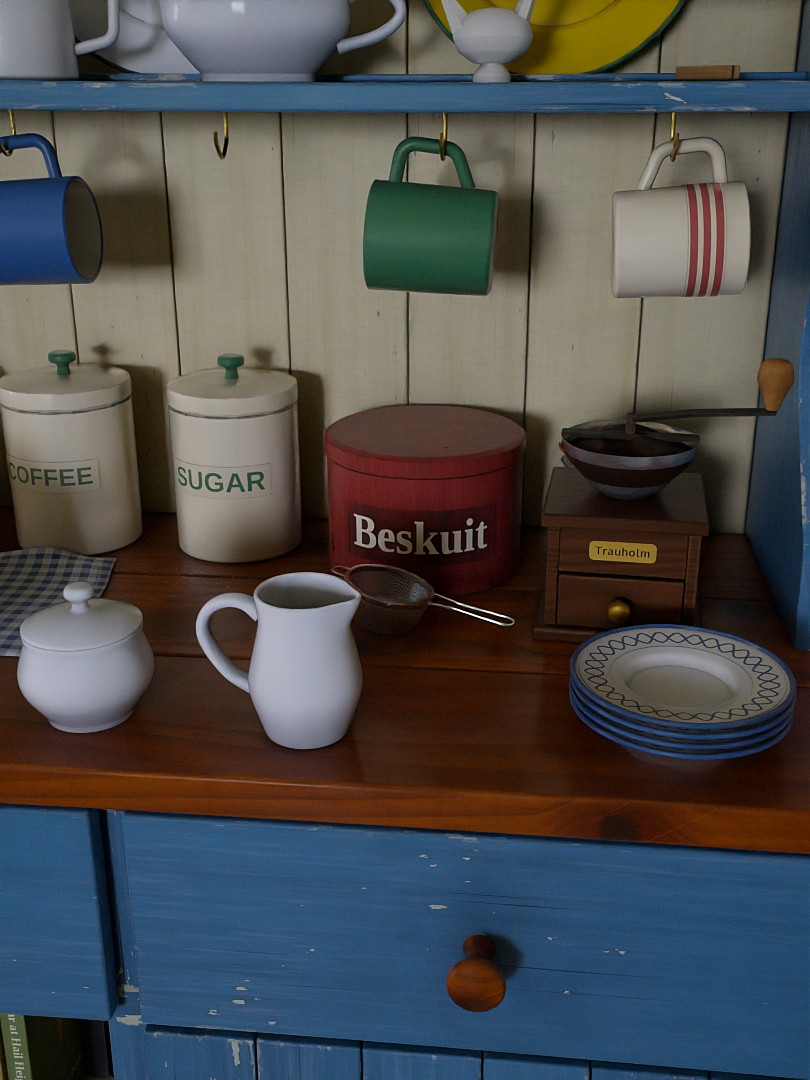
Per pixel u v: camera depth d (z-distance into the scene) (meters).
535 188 1.045
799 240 0.946
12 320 1.139
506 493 0.997
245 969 0.804
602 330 1.082
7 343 1.148
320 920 0.783
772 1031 0.775
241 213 1.080
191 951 0.804
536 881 0.754
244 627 0.944
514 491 1.010
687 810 0.714
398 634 0.932
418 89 0.854
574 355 1.093
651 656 0.821
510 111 0.853
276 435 1.042
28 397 1.028
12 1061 1.028
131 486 1.099
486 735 0.788
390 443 0.991
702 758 0.726
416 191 0.890
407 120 1.041
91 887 0.793
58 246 0.912
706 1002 0.773
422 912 0.772
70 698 0.765
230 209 1.079
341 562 1.026
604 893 0.752
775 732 0.741
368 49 1.019
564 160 1.034
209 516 1.053
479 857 0.752
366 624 0.949
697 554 0.882
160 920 0.797
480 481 0.972
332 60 1.026
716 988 0.768
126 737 0.787
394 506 0.970
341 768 0.751
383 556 0.990
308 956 0.795
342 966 0.794
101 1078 1.151
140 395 1.152
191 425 1.029
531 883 0.755
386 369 1.116
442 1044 0.808
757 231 1.038
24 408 1.033
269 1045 0.825
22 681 0.778
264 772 0.747
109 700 0.773
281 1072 0.832
